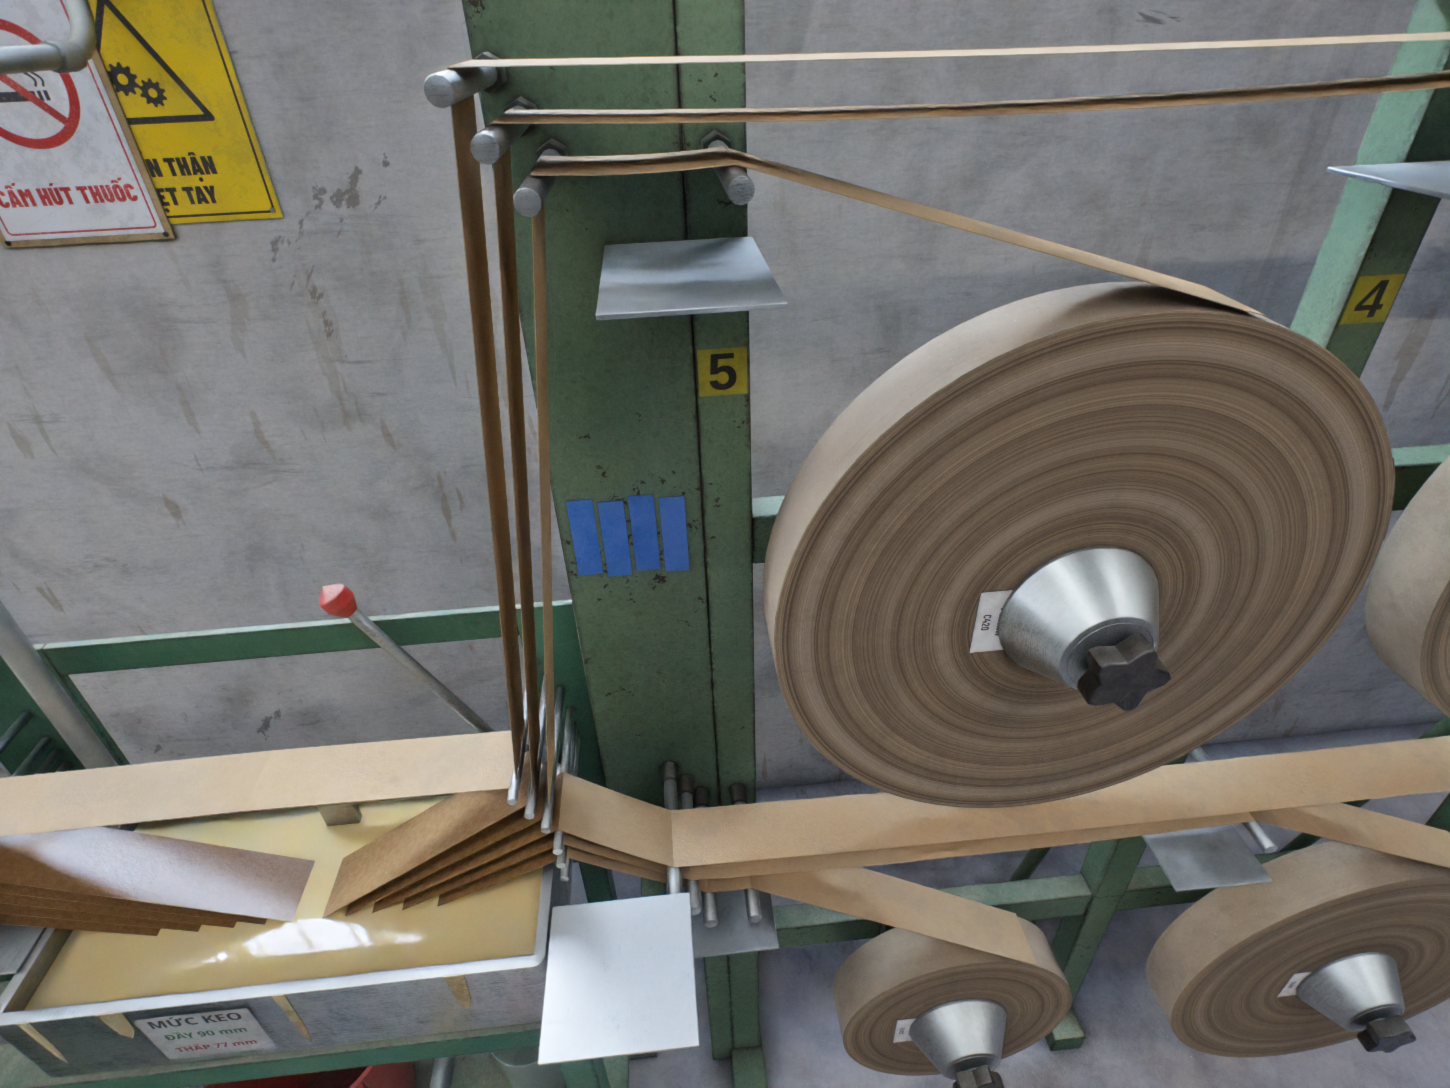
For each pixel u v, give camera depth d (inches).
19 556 55.67
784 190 46.66
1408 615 30.52
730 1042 56.32
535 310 19.97
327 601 31.04
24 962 31.48
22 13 38.51
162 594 58.58
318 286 47.27
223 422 51.51
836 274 49.77
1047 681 29.49
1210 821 36.25
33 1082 32.14
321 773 30.80
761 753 74.94
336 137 42.98
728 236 24.89
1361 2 43.90
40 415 50.12
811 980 62.50
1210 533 26.14
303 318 48.24
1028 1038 47.08
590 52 21.77
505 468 55.32
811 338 52.01
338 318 48.44
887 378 24.54
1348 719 80.41
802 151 45.55
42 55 34.08
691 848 34.69
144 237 44.66
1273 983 45.95
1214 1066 56.52
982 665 28.68
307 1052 32.72
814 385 53.93
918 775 31.94
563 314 25.79
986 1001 43.49
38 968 31.70
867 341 52.49
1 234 43.90
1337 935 43.29
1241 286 52.76
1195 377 22.76
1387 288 27.88
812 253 48.89
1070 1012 58.21
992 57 43.74
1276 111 46.72
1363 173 24.24
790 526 25.88
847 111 19.46
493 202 45.55
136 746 66.96
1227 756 79.38
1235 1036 49.78
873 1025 44.21
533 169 19.28
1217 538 26.29
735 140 23.35
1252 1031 49.59
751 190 17.60
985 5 42.32
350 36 40.49
